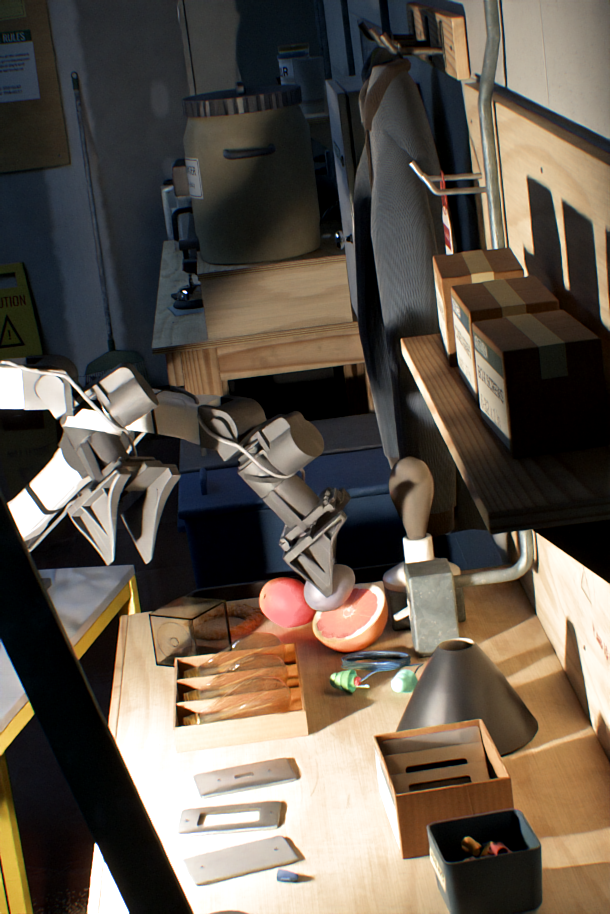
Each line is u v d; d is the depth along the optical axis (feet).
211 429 8.872
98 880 7.180
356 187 10.586
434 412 6.768
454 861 6.826
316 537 8.811
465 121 10.100
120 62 27.689
